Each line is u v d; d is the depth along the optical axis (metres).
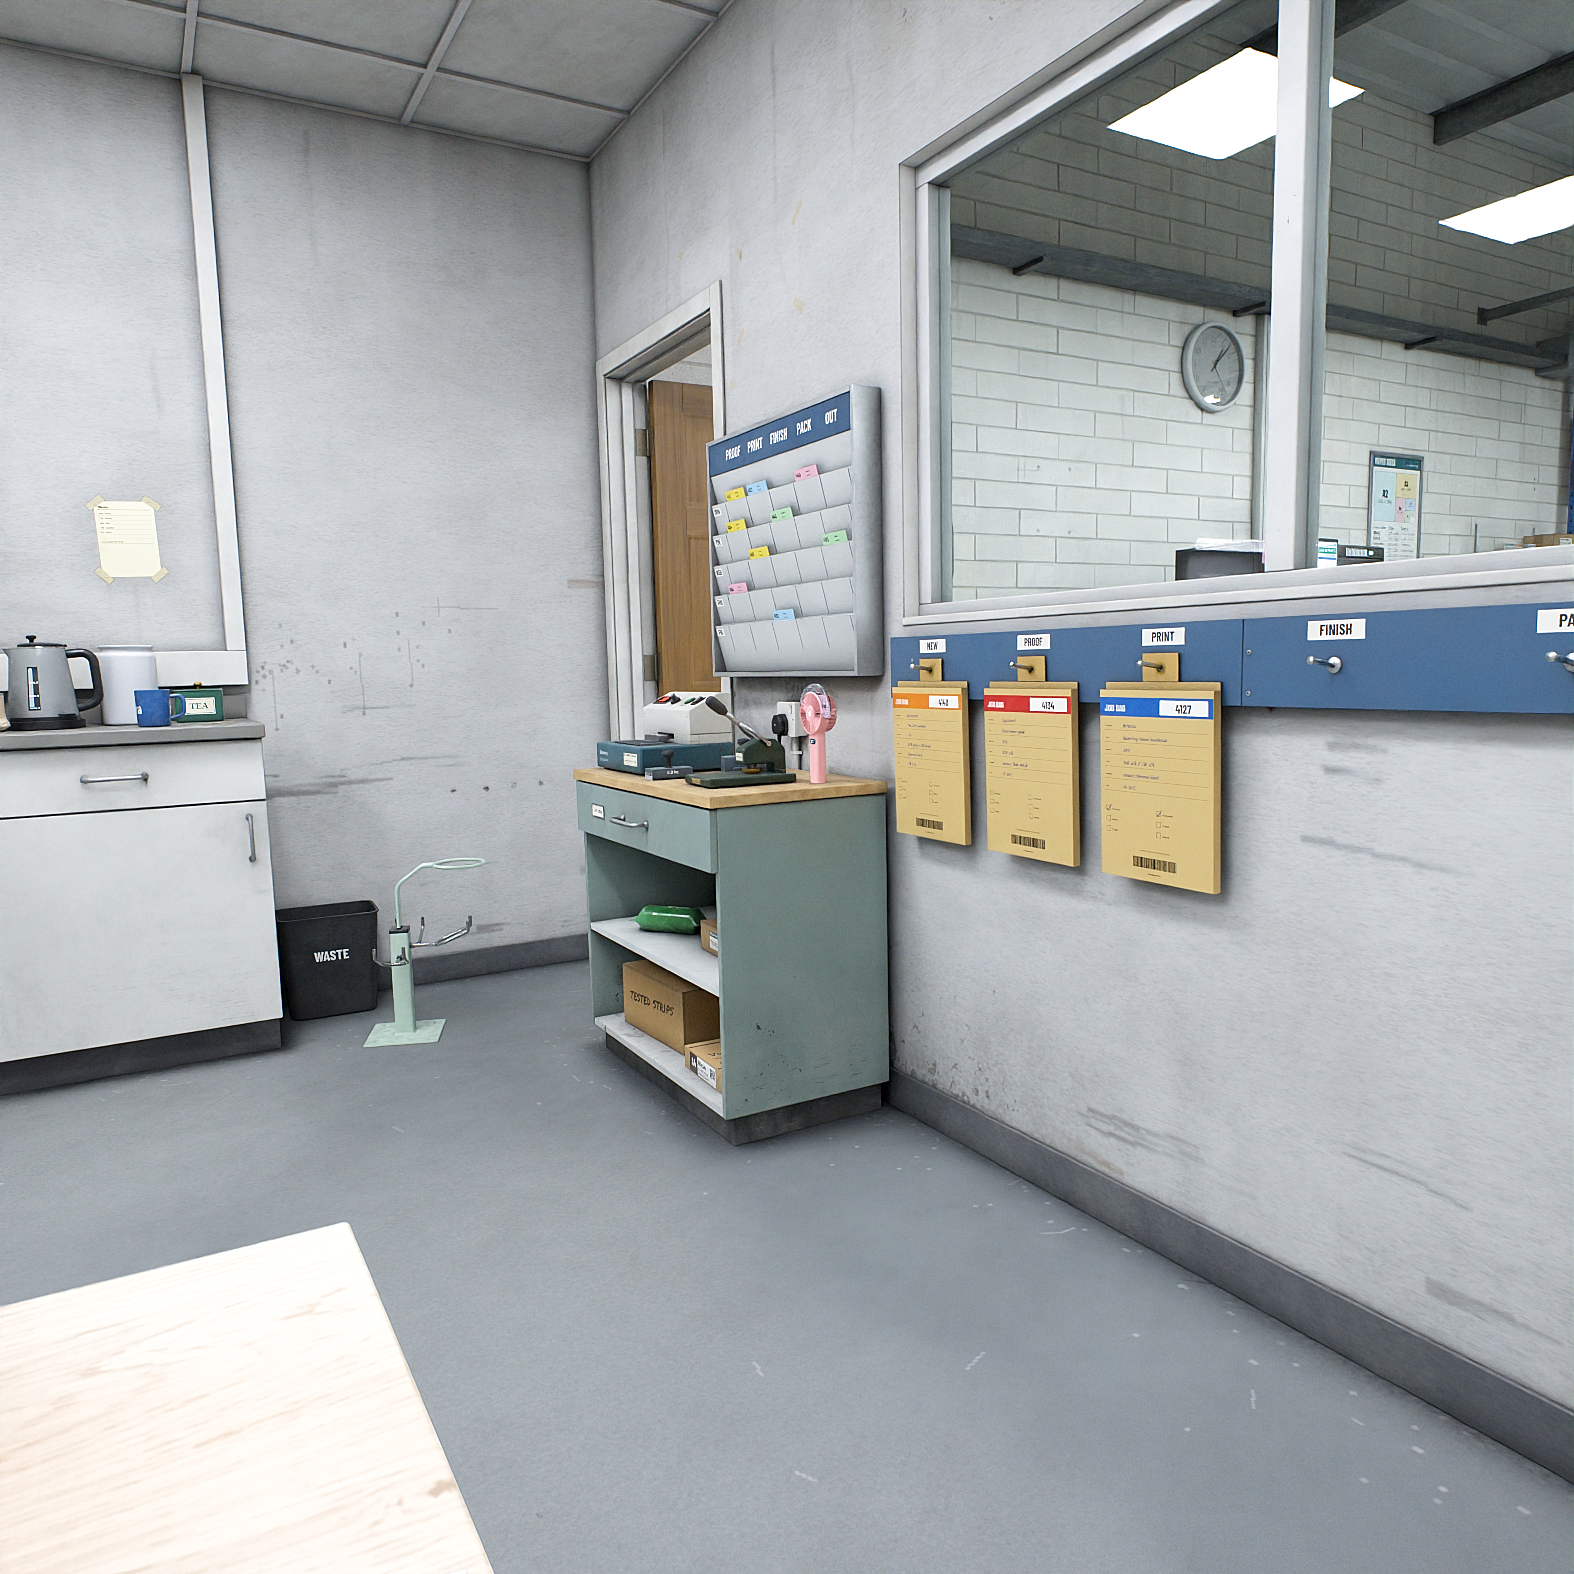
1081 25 1.915
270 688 3.471
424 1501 0.395
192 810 2.943
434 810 3.748
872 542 2.509
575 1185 2.278
